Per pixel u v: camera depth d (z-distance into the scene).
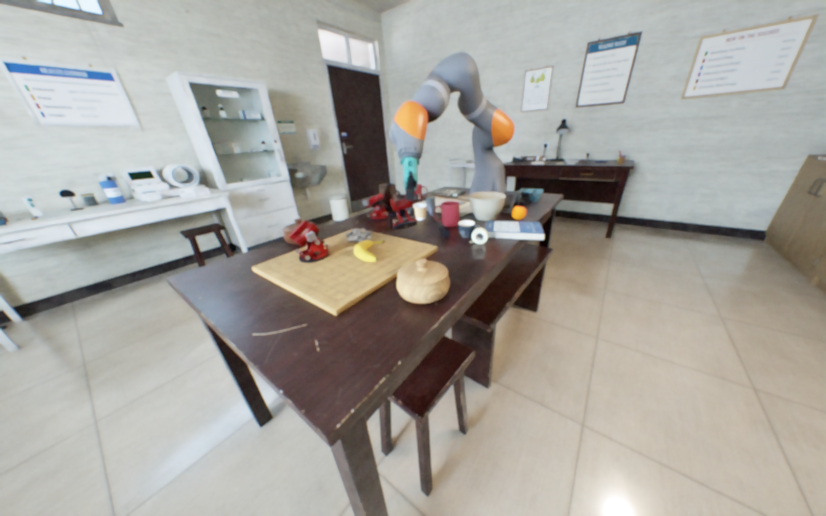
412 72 4.003
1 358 1.584
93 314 1.971
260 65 2.855
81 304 2.113
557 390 1.198
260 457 1.006
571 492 0.860
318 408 0.389
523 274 1.313
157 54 2.242
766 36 2.115
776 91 2.189
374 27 3.902
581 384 1.220
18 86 1.769
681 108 2.535
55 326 1.856
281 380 0.438
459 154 4.061
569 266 2.268
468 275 0.731
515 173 3.111
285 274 0.756
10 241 1.529
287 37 3.007
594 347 1.421
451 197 1.657
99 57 2.009
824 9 1.937
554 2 2.777
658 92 2.584
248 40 2.724
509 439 1.018
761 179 2.413
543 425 1.060
